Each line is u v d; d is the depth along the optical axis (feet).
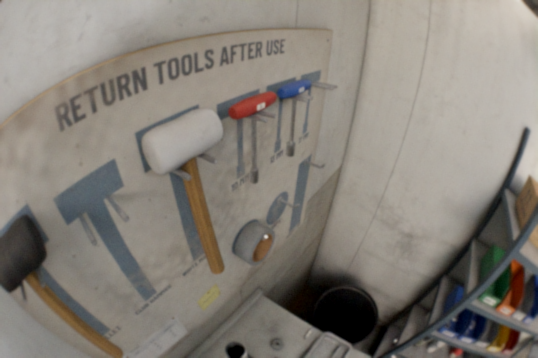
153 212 1.150
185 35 0.918
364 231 4.363
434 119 2.668
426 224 3.438
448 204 3.030
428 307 4.088
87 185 0.779
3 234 0.387
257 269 2.673
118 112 0.786
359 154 3.708
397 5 2.154
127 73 0.741
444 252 3.381
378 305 5.078
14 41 0.237
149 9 0.703
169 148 0.869
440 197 3.086
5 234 0.382
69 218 0.737
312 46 1.677
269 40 1.287
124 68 0.719
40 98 0.467
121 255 1.052
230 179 1.585
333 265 5.381
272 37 1.294
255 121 1.338
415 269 3.951
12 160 0.426
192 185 1.100
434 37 2.090
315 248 5.150
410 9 2.075
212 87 1.133
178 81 0.957
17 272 0.383
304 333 2.787
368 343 4.995
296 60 1.597
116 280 1.063
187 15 0.863
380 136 3.335
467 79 2.065
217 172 1.450
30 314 0.523
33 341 0.517
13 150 0.421
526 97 1.411
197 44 0.935
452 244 3.216
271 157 1.894
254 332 2.782
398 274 4.279
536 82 1.111
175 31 0.866
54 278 0.698
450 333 2.459
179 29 0.876
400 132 3.099
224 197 1.612
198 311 1.959
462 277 3.258
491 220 2.541
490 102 1.952
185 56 0.920
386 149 3.369
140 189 1.030
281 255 3.371
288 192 2.450
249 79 1.318
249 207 1.939
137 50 0.749
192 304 1.824
